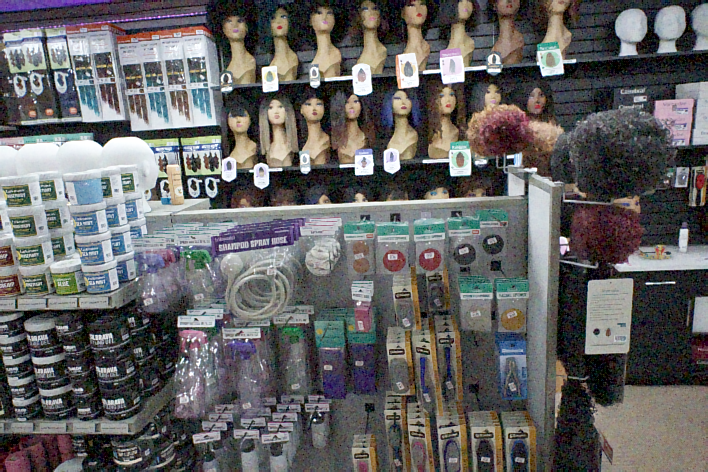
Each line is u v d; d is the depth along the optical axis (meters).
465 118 3.105
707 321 3.142
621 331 1.269
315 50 3.356
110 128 3.621
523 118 1.574
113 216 1.459
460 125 3.139
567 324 1.377
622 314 1.259
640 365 3.200
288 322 1.654
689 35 3.113
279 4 3.051
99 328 1.424
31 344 1.462
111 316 1.474
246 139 3.375
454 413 1.606
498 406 1.801
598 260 1.245
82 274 1.432
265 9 3.058
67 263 1.432
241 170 3.287
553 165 1.478
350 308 1.743
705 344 3.192
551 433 1.504
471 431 1.540
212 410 1.924
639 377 3.220
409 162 3.166
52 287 1.447
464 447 1.551
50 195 1.468
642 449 2.691
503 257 1.675
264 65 3.422
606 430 2.866
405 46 3.294
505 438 1.536
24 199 1.371
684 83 3.188
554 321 1.424
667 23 2.911
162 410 1.670
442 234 1.401
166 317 1.725
